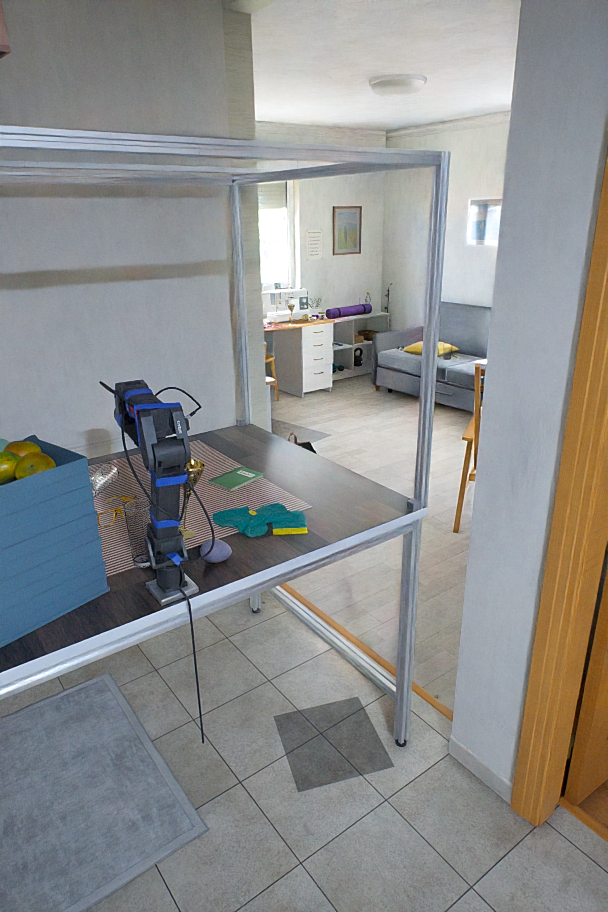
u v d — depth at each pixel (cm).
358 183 668.5
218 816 188.7
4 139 92.8
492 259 599.6
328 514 176.0
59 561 129.9
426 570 315.9
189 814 188.9
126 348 231.9
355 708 228.6
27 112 191.7
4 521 118.5
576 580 152.5
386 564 322.0
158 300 233.9
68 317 216.3
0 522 117.7
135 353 234.5
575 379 139.7
